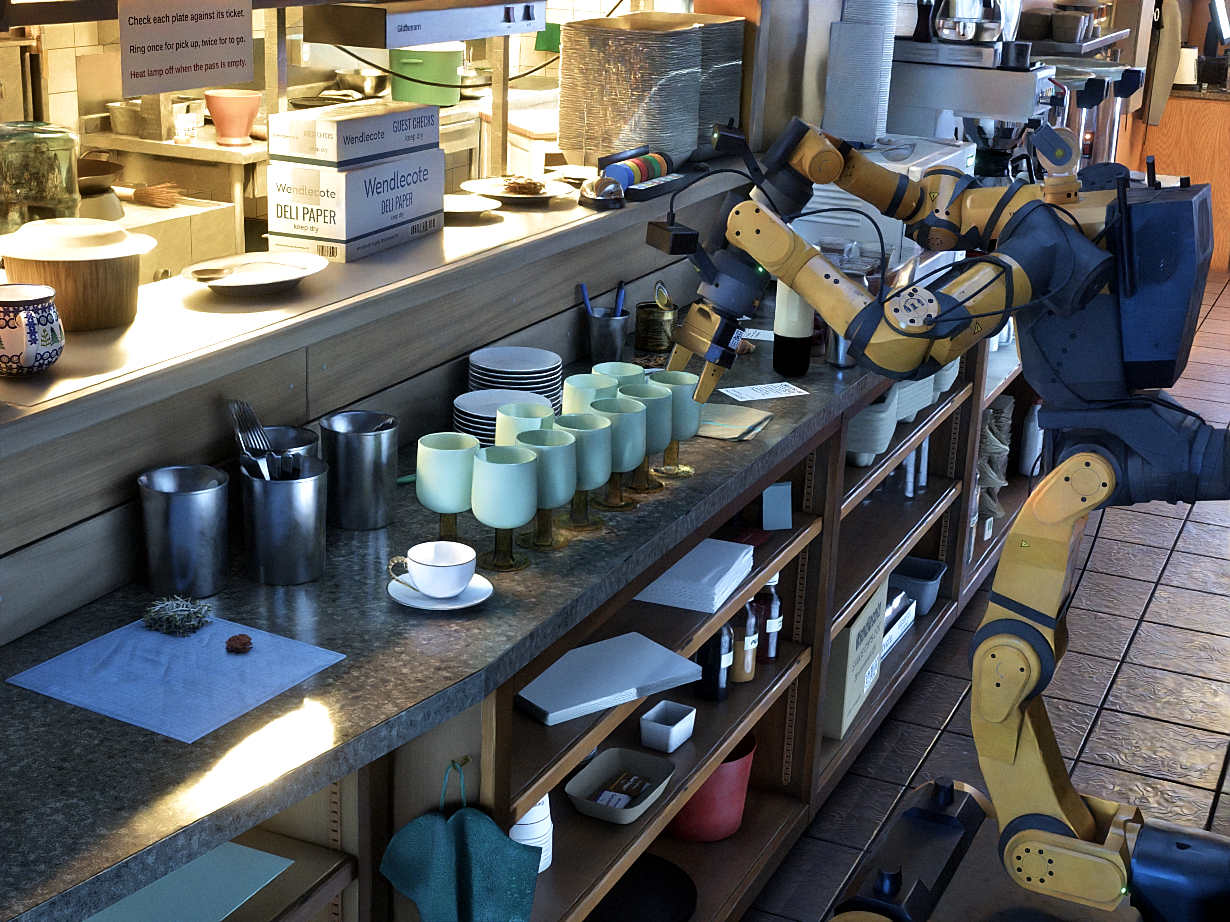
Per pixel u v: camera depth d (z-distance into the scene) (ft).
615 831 8.670
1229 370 24.317
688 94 11.565
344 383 8.204
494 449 7.323
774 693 10.309
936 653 14.797
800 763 11.185
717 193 11.625
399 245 9.003
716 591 9.125
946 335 7.967
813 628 10.892
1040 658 9.556
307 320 7.463
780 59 13.056
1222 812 12.390
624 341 10.427
